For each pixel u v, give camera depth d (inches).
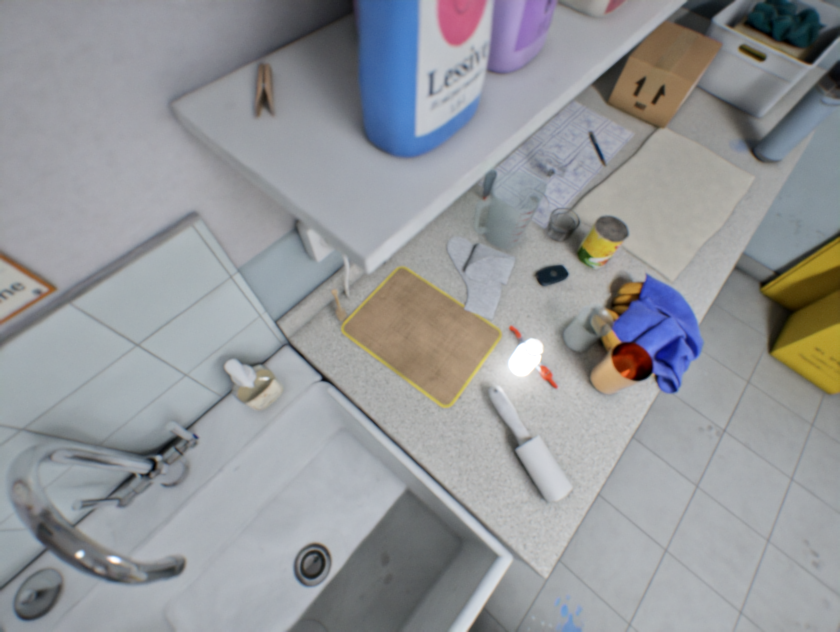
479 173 14.58
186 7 13.34
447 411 29.39
